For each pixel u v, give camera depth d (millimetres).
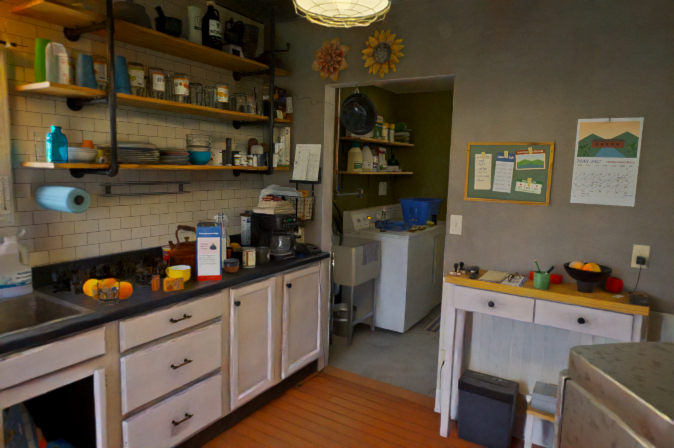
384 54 2781
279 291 2777
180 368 2145
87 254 2344
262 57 3055
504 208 2526
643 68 2133
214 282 2304
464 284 2401
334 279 3799
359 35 2908
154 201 2657
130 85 2192
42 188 2072
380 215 4754
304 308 3007
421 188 5306
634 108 2165
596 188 2271
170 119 2700
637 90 2153
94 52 2281
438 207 5008
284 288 2793
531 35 2375
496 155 2513
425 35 2677
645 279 2203
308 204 3154
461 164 2632
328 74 3013
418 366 3463
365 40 2889
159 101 2286
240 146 3098
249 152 3233
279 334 2816
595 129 2253
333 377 3244
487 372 2661
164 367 2065
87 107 2276
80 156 2002
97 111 2321
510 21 2423
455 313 2477
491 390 2420
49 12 1937
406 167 5383
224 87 2671
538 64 2369
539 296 2207
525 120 2427
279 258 2834
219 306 2327
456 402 2726
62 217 2220
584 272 2110
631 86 2164
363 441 2503
